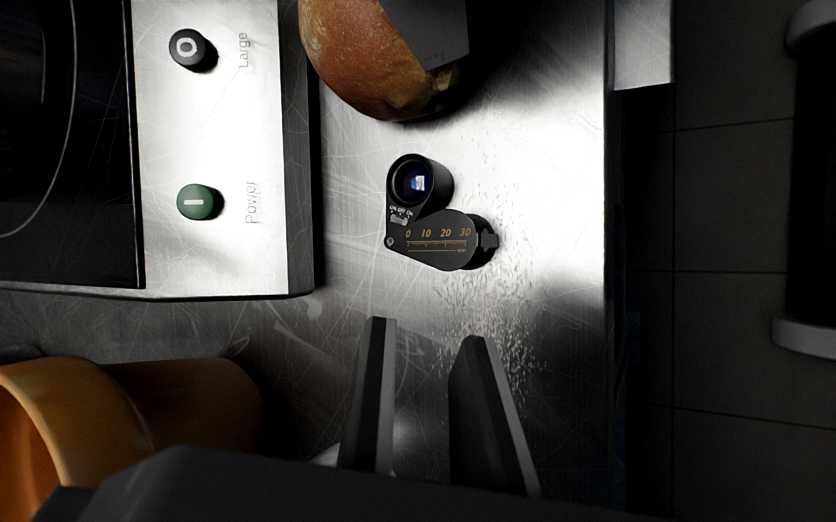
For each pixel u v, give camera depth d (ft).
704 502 3.202
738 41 2.966
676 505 3.285
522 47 0.713
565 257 0.701
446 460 0.816
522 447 0.314
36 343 1.502
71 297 1.383
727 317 3.078
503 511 0.225
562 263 0.703
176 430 0.789
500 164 0.740
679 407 3.242
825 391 2.859
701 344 3.157
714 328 3.117
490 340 0.434
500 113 0.735
